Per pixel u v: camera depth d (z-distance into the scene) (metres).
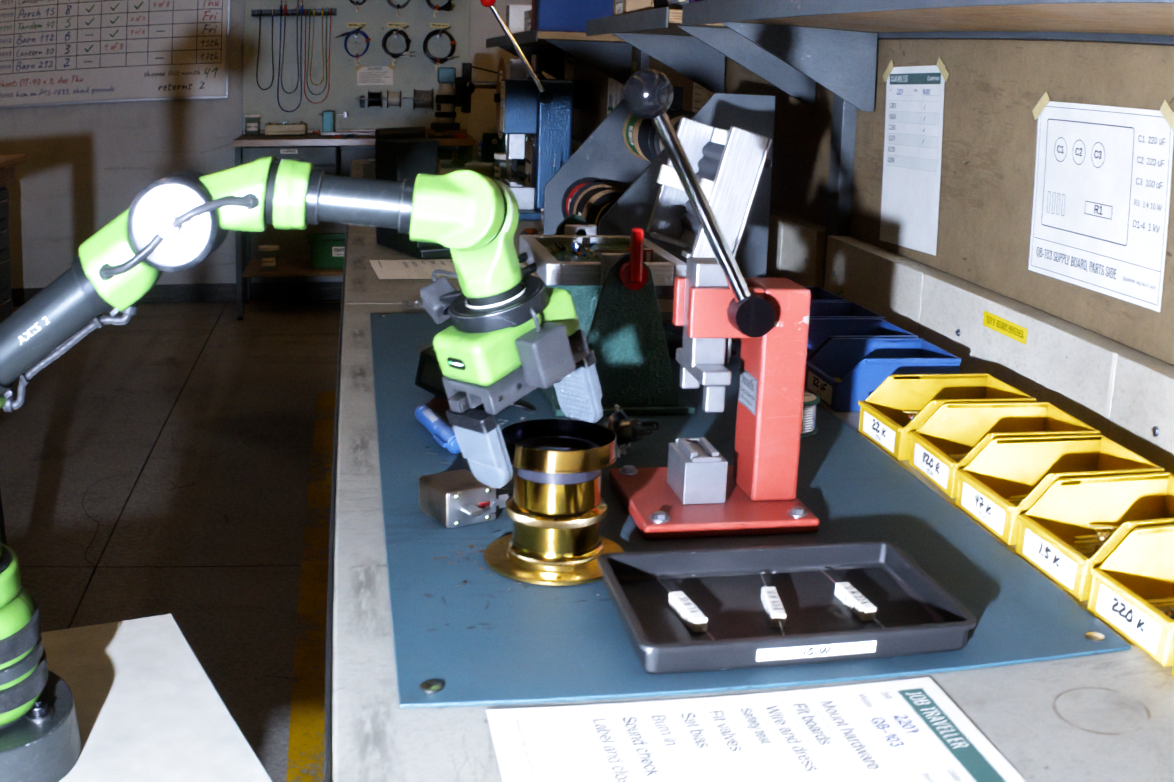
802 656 0.790
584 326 1.684
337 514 1.040
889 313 1.783
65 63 6.224
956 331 1.569
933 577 0.940
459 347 0.872
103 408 4.609
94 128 6.358
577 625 0.844
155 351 5.547
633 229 1.280
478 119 6.747
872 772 0.670
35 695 0.905
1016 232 1.484
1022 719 0.728
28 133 6.287
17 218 6.391
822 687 0.771
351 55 6.462
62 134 6.329
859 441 1.289
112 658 1.127
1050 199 1.397
